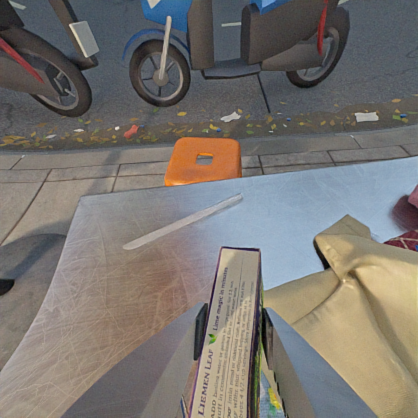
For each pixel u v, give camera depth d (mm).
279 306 269
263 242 341
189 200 396
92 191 1165
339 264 286
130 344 266
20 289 785
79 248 347
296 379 66
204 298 295
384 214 362
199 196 401
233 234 351
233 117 1732
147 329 275
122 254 338
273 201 388
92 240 355
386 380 225
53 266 838
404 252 253
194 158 799
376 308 260
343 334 250
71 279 317
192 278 311
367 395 229
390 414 222
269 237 345
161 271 319
